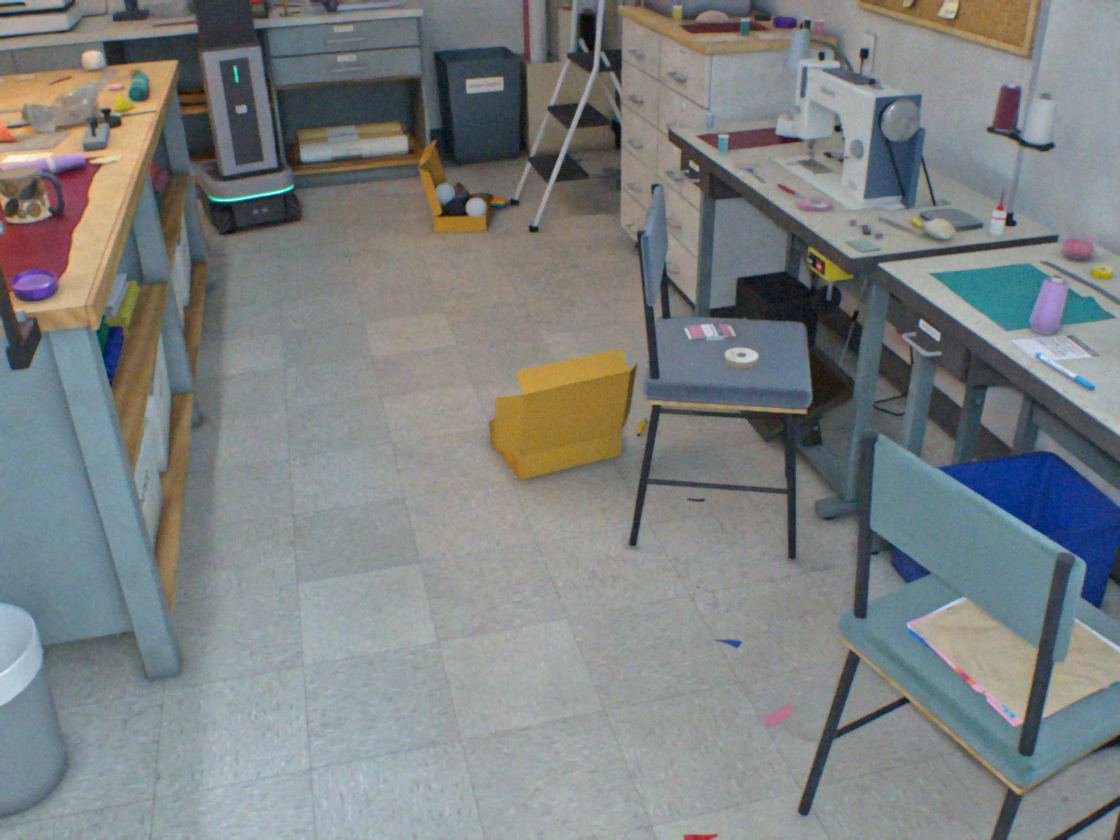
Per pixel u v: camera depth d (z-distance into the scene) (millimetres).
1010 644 1617
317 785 2023
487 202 4897
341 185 5438
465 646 2362
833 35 3448
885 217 2554
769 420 3017
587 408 2896
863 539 1599
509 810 1962
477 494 2898
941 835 1882
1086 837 1863
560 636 2384
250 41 4541
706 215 3436
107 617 2207
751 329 2652
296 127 5775
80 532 2095
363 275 4332
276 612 2479
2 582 2105
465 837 1911
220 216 4757
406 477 2982
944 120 2922
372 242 4674
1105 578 2346
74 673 2306
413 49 5155
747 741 2096
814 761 1861
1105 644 1609
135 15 5053
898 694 2195
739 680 2247
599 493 2888
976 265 2271
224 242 4731
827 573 2557
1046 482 2548
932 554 1470
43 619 2171
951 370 2082
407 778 2034
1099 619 1666
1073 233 2482
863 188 2619
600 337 3756
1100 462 2301
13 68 4745
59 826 1942
